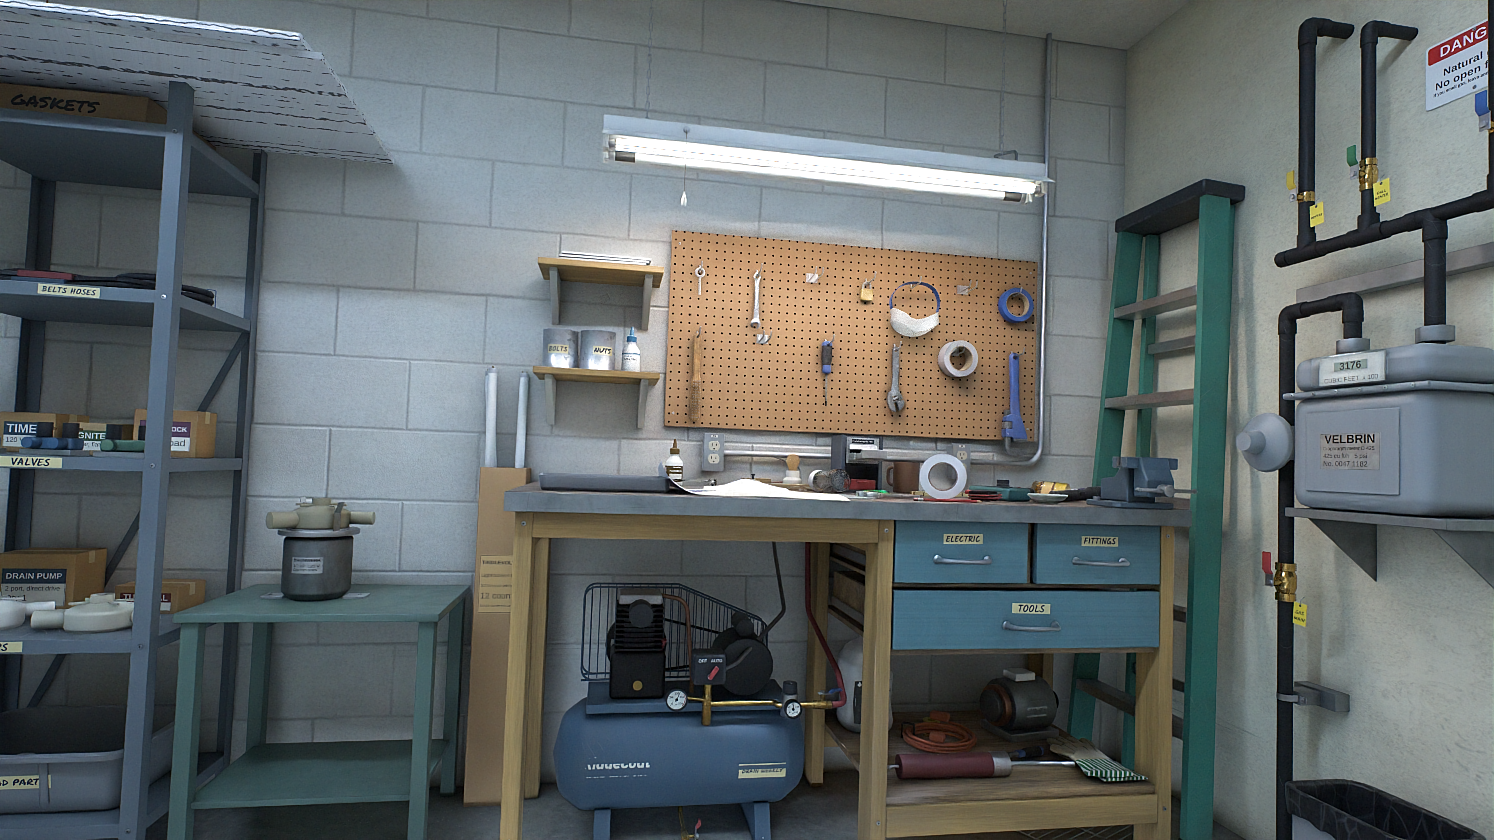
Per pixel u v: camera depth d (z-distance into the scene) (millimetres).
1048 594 1858
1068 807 1851
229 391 2119
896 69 2502
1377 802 1610
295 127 1966
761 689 2059
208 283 2119
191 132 1769
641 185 2341
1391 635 1682
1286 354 1828
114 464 1690
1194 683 1977
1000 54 2570
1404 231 1576
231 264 2131
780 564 2377
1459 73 1590
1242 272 2124
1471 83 1567
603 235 2315
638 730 1887
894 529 1805
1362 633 1746
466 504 2219
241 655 2102
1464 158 1577
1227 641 2122
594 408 2293
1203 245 2092
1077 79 2618
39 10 1496
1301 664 1895
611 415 2301
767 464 2381
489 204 2259
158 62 1653
